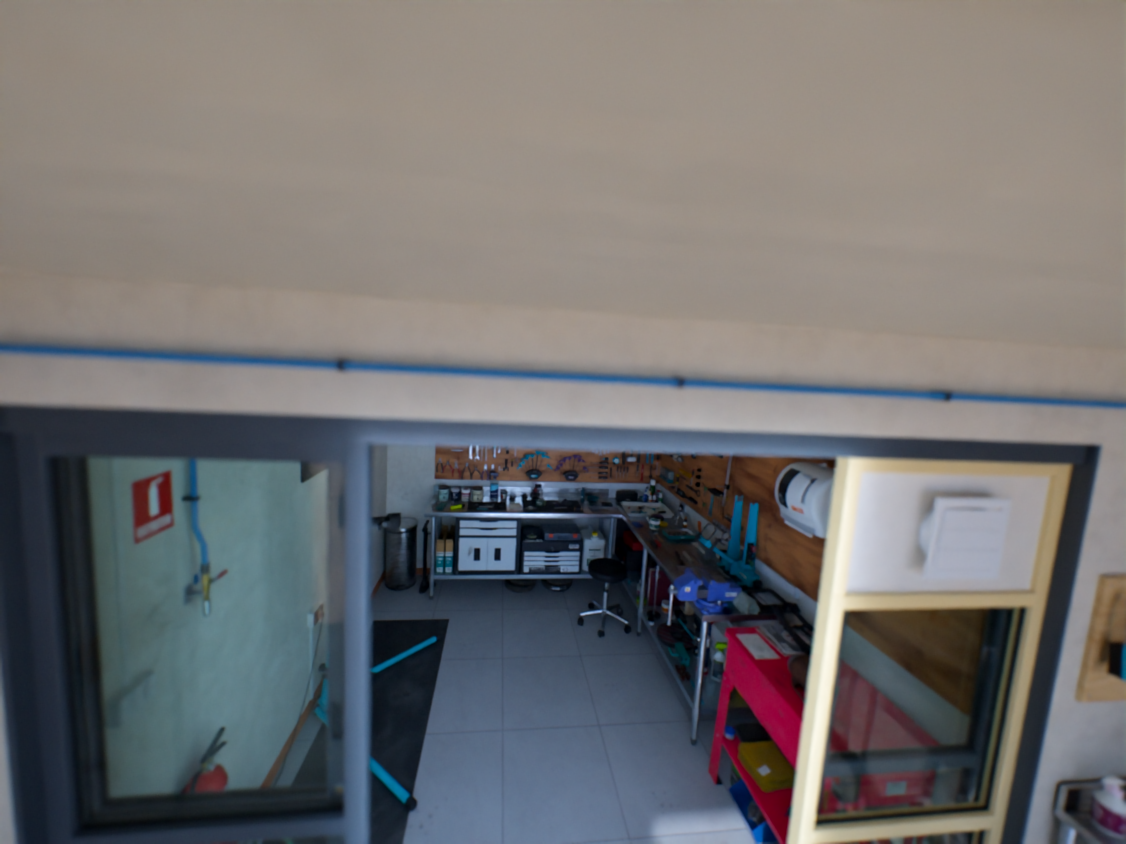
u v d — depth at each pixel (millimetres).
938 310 714
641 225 377
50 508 941
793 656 1844
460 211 366
